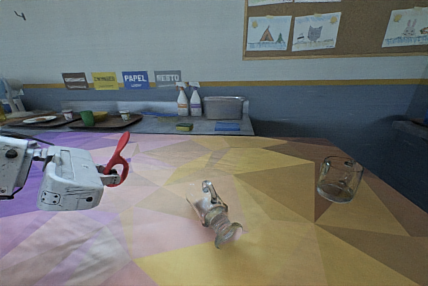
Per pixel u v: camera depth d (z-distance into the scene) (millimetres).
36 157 328
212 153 732
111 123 1232
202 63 1407
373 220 392
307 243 342
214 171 598
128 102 1576
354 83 1334
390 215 404
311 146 780
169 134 970
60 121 1313
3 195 261
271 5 1195
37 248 343
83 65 1529
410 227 373
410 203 439
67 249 340
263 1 1191
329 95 1389
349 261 309
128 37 1395
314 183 524
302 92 1404
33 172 614
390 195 468
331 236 356
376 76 1299
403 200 449
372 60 1262
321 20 1194
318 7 1169
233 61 1374
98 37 1422
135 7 1307
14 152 241
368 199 455
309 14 1190
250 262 310
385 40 1196
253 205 443
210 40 1335
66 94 1659
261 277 287
